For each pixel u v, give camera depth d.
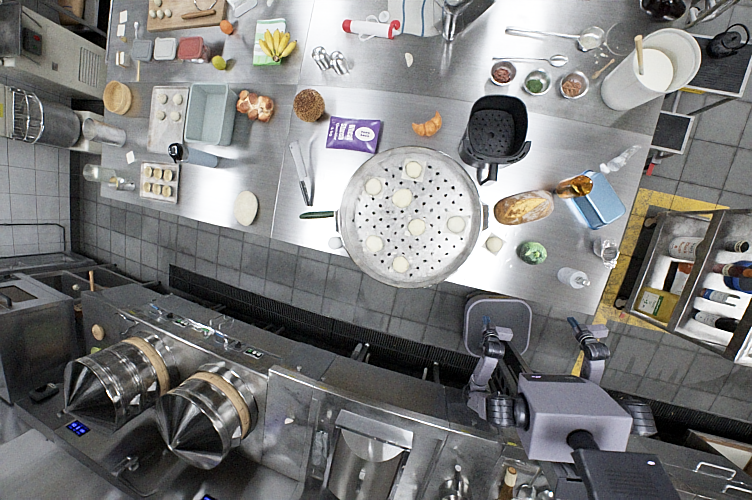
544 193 0.910
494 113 0.935
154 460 1.388
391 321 2.035
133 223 2.563
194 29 1.216
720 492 0.998
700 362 1.550
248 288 2.302
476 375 1.051
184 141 1.322
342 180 1.151
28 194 2.300
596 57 0.854
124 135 1.415
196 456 1.188
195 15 1.156
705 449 1.351
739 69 0.953
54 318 1.690
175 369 1.576
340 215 0.950
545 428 0.688
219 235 2.299
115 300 1.797
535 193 0.910
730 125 1.334
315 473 1.553
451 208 0.926
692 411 1.603
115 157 1.468
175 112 1.274
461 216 0.921
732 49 0.912
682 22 0.771
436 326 1.960
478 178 1.023
